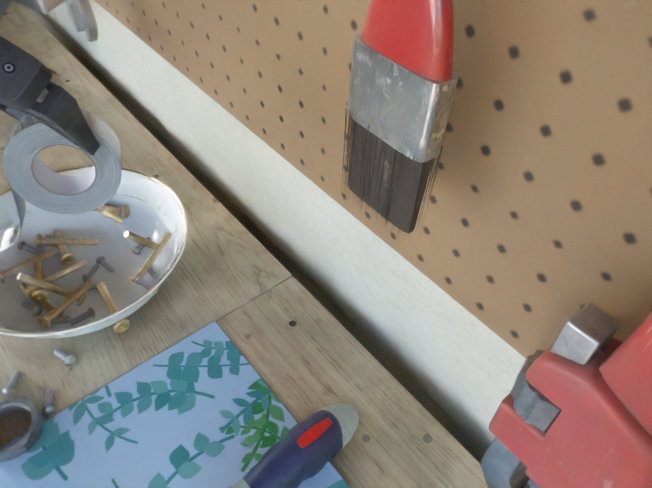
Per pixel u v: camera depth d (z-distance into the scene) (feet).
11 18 3.342
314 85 1.186
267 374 1.712
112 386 1.668
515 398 0.807
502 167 0.875
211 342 1.783
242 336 1.807
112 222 2.074
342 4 0.997
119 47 2.751
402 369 1.873
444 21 0.654
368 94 0.789
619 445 0.670
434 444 1.571
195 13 1.475
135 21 1.852
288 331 1.825
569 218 0.818
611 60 0.664
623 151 0.704
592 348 0.666
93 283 1.843
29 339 1.781
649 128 0.665
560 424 0.737
